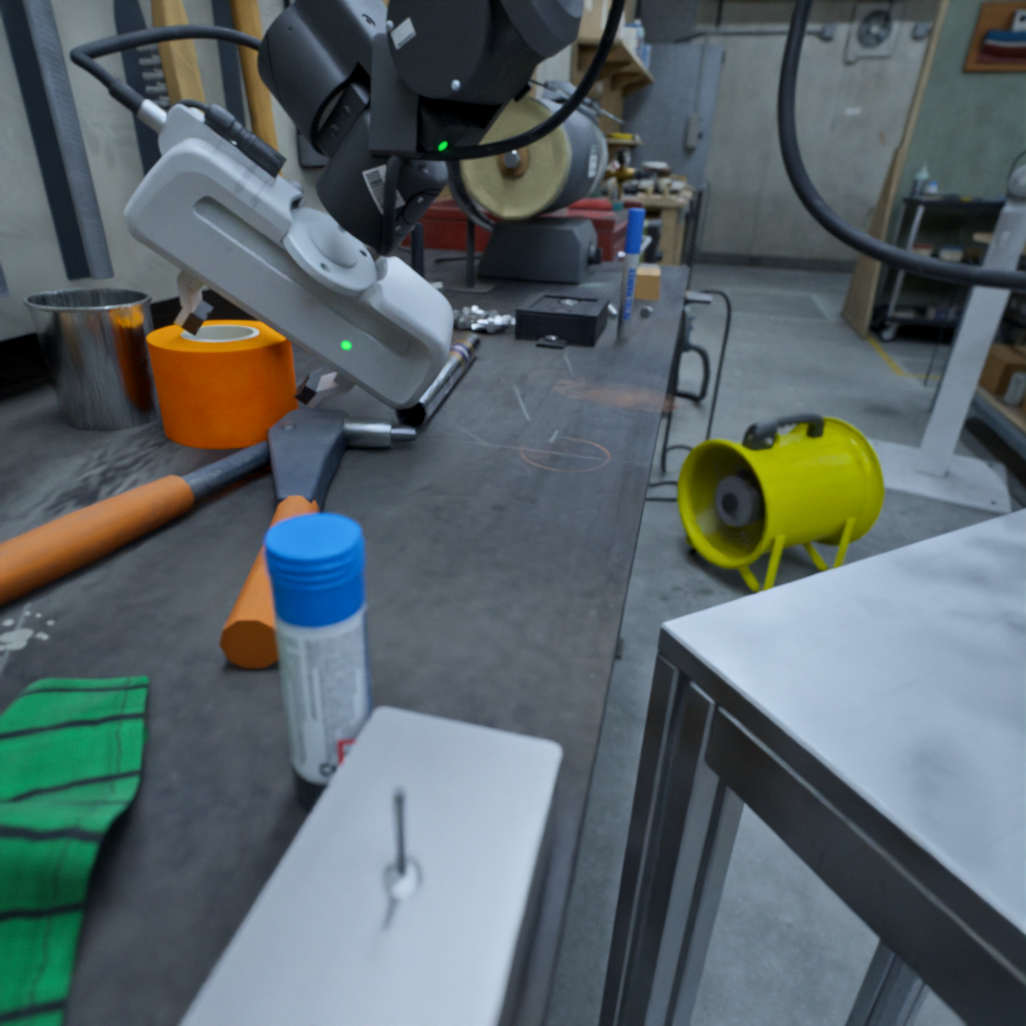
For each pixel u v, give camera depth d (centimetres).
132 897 19.9
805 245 776.2
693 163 503.9
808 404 354.2
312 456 42.0
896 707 29.1
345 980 14.4
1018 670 31.6
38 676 27.7
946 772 26.1
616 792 134.4
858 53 695.3
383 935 15.3
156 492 37.3
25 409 53.6
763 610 34.9
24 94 50.6
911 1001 69.5
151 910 19.6
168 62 57.5
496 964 14.8
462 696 27.5
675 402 349.5
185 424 47.6
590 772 24.4
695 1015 100.7
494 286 108.4
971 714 28.9
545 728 26.1
